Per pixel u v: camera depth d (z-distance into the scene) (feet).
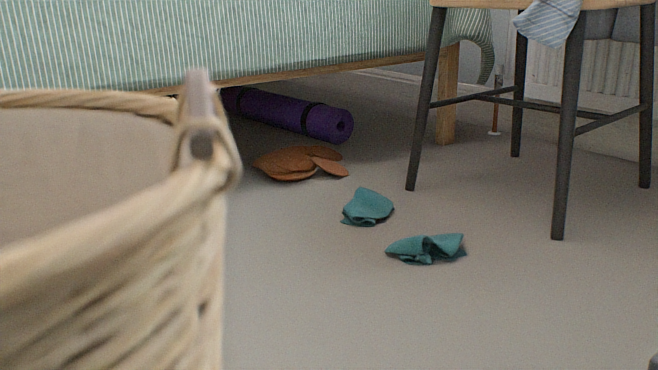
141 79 3.755
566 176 3.601
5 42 3.266
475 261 3.469
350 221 4.037
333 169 4.951
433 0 4.025
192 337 1.091
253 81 4.358
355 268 3.414
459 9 5.185
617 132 5.296
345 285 3.229
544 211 4.173
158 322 0.961
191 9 3.854
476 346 2.679
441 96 5.666
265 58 4.249
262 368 2.557
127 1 3.608
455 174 4.977
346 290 3.177
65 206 1.841
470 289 3.163
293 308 3.015
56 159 1.805
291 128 6.258
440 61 5.583
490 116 6.409
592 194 4.473
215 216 1.180
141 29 3.688
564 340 2.710
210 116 1.141
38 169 1.820
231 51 4.077
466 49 6.536
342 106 7.647
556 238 3.693
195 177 0.999
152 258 0.919
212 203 1.122
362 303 3.048
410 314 2.941
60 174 1.816
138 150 1.671
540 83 5.517
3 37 3.257
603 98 5.050
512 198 4.425
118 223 0.828
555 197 3.658
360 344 2.710
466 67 6.589
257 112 6.642
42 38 3.371
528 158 5.366
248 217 4.169
